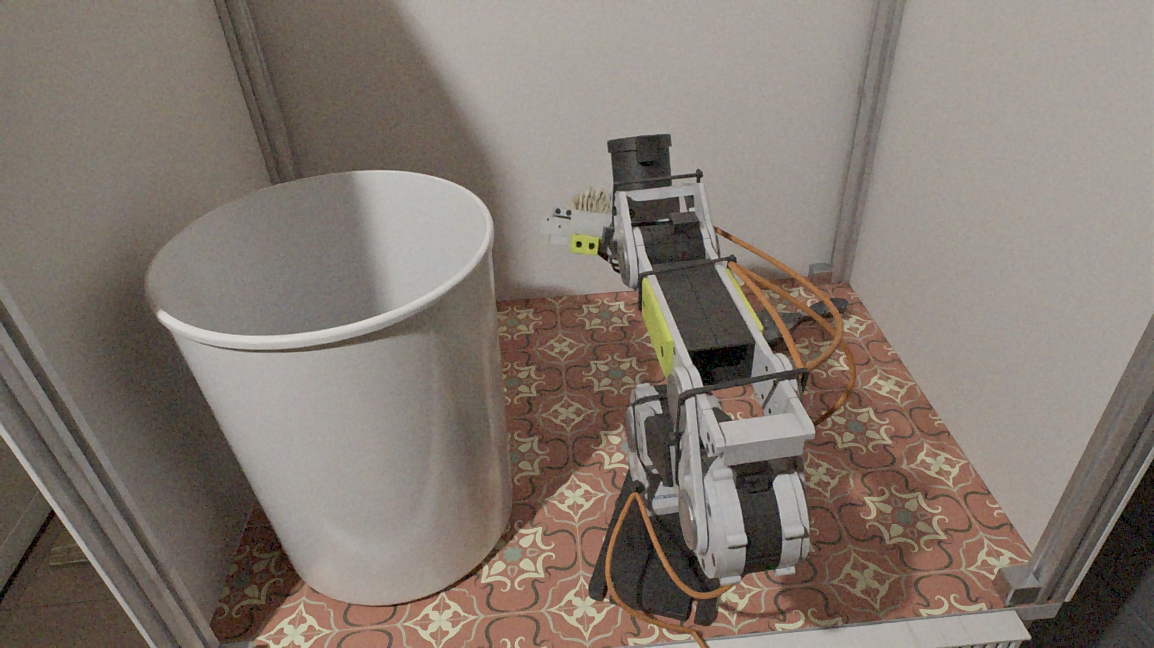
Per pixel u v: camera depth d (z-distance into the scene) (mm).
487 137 1042
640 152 686
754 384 545
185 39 804
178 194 761
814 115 1063
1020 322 770
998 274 801
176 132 768
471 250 748
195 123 812
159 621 643
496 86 1001
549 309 1181
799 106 1053
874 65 997
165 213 732
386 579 724
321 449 606
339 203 773
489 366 685
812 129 1075
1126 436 599
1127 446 605
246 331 761
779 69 1019
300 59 960
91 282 606
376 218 786
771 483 492
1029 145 733
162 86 747
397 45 960
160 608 625
